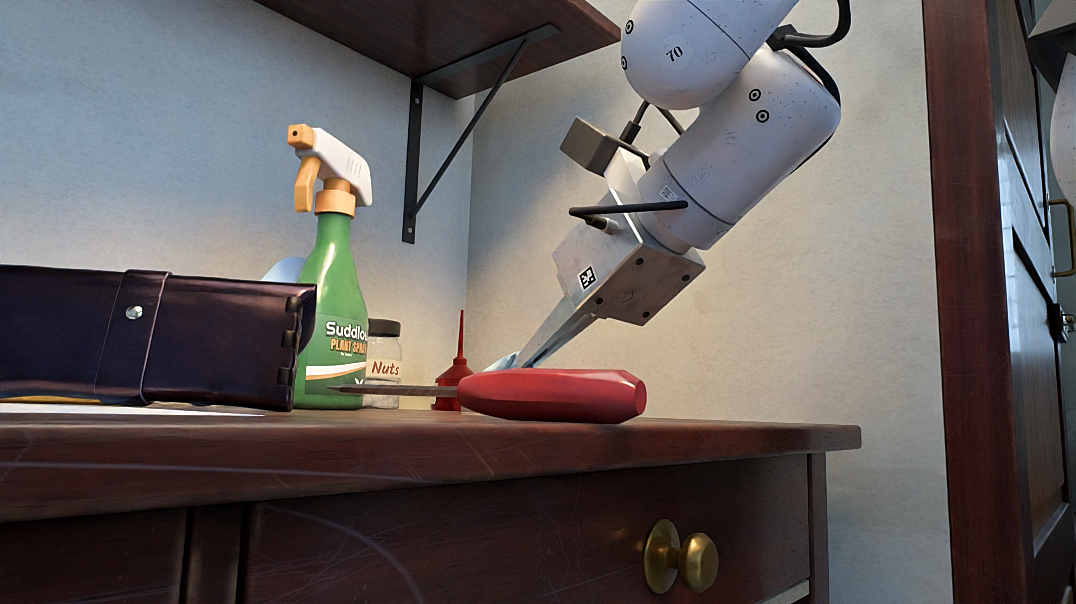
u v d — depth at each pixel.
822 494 0.634
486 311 1.042
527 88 1.048
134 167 0.717
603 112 0.951
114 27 0.711
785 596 0.561
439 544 0.281
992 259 0.643
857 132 0.734
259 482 0.196
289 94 0.861
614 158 0.579
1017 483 0.610
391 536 0.263
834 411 0.713
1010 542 0.608
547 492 0.336
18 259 0.635
